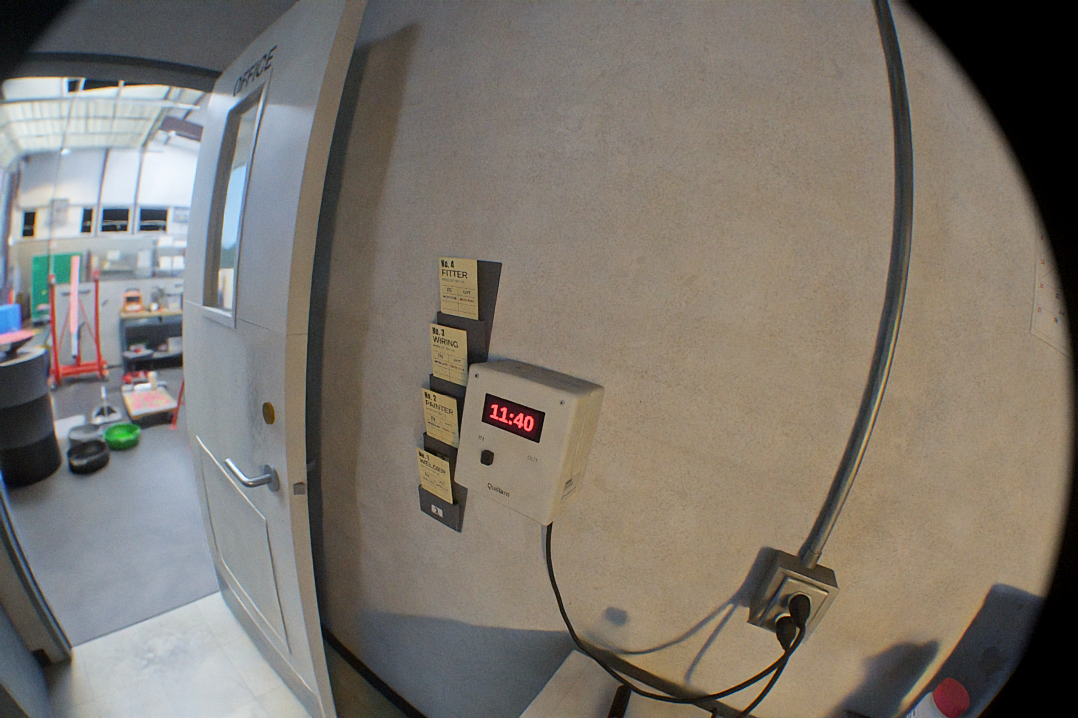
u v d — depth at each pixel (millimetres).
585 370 614
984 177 182
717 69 386
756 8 308
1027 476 202
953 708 177
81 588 1151
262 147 621
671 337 527
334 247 936
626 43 448
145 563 1476
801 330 417
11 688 407
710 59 386
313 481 1181
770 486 472
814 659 435
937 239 266
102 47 463
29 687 522
